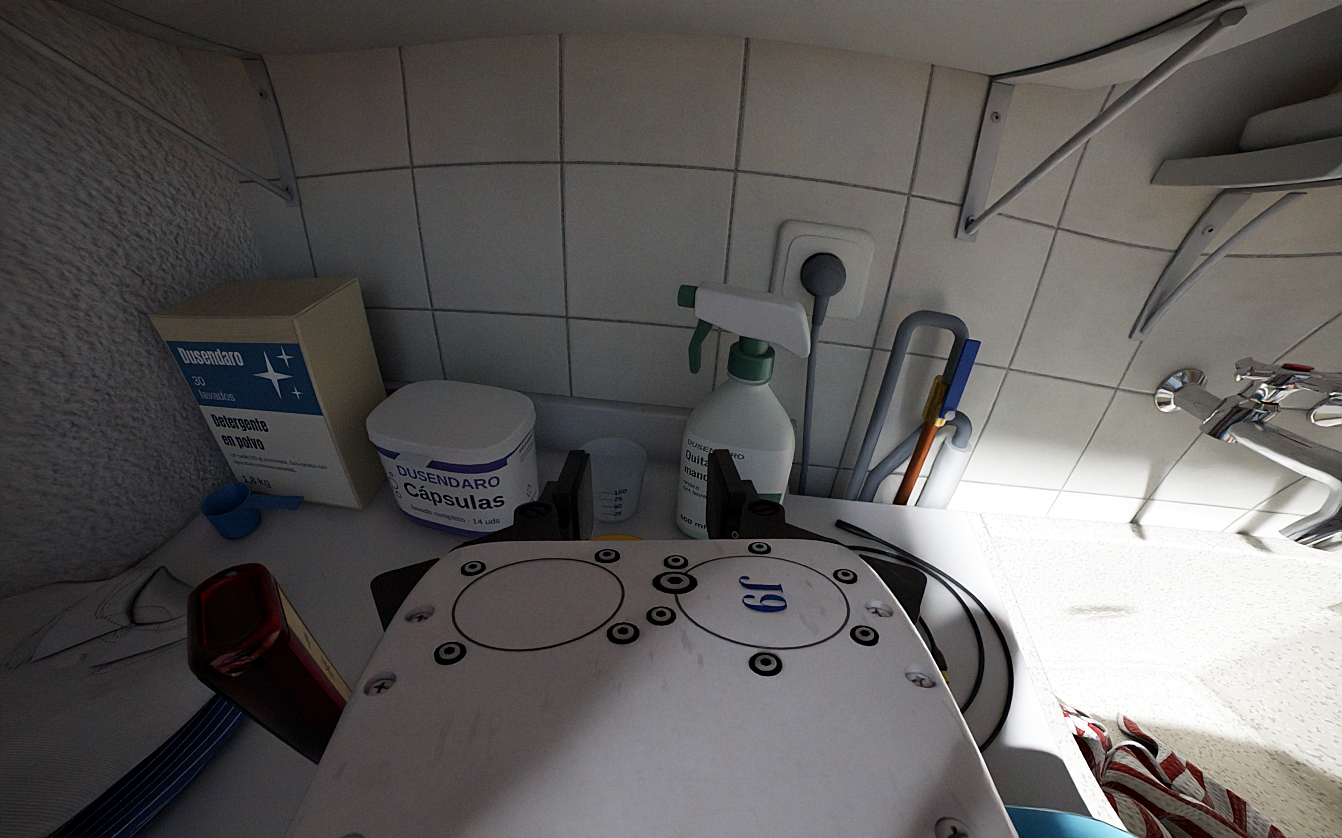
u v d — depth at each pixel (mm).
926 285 432
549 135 397
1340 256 362
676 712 62
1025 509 565
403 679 68
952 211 390
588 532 174
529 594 89
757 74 351
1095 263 389
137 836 231
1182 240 364
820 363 493
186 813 239
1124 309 407
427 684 66
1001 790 270
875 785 51
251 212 456
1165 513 540
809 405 485
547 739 57
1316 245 358
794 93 356
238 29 290
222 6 247
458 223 450
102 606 292
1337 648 544
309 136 406
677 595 89
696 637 77
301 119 396
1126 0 170
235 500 435
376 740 56
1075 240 381
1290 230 353
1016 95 326
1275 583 535
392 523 455
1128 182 346
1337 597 536
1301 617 561
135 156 352
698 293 345
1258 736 592
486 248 463
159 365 386
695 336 369
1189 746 574
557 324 502
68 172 323
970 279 422
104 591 303
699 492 428
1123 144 331
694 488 429
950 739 58
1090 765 527
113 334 349
